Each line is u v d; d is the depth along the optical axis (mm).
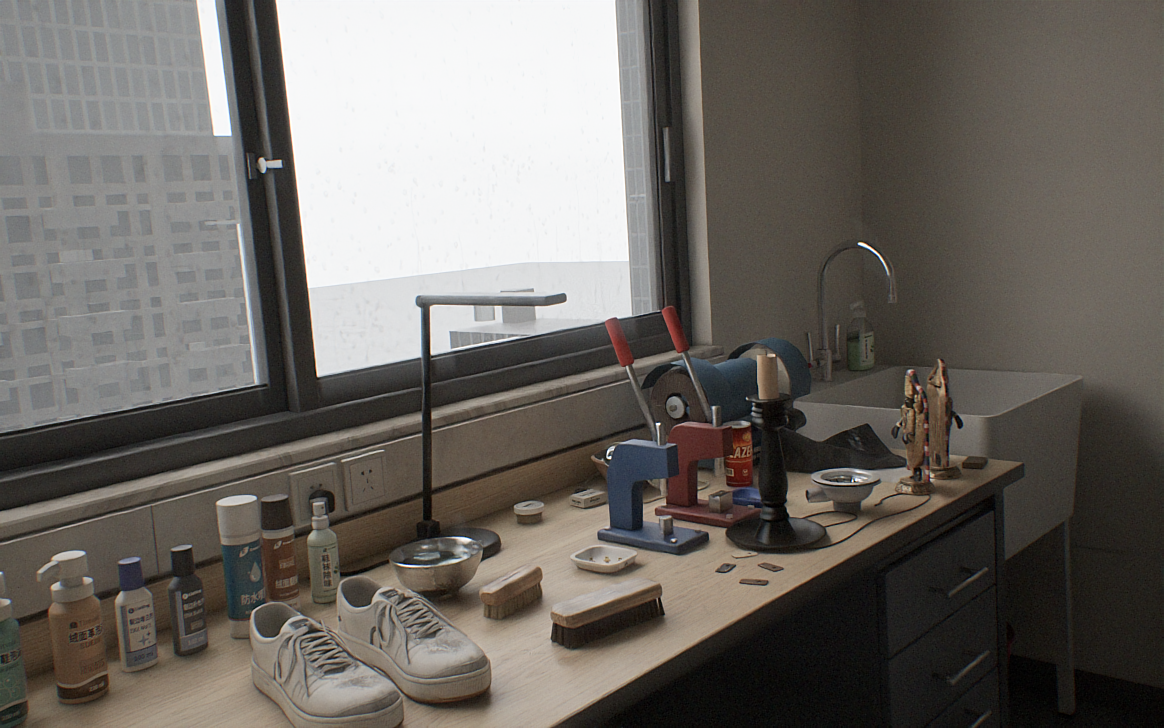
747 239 2855
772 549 1847
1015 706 3078
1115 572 2991
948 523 2199
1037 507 2715
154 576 1721
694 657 1503
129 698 1466
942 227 3138
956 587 2092
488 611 1639
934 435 2243
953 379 3088
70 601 1448
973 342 3131
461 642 1419
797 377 2481
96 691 1470
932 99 3105
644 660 1462
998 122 3004
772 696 2163
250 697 1438
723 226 2775
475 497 2145
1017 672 3196
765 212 2910
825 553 1832
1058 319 2982
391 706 1291
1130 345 2883
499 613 1632
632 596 1566
